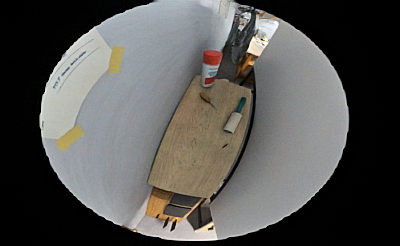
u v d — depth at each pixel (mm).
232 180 403
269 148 295
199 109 417
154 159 357
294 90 213
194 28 142
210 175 335
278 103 324
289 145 194
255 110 554
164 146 372
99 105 77
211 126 396
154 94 206
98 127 84
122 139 145
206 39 298
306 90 145
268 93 427
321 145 64
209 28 220
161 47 120
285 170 150
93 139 76
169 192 440
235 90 447
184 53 220
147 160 296
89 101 59
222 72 1590
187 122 401
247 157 422
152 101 212
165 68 187
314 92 107
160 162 352
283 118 273
